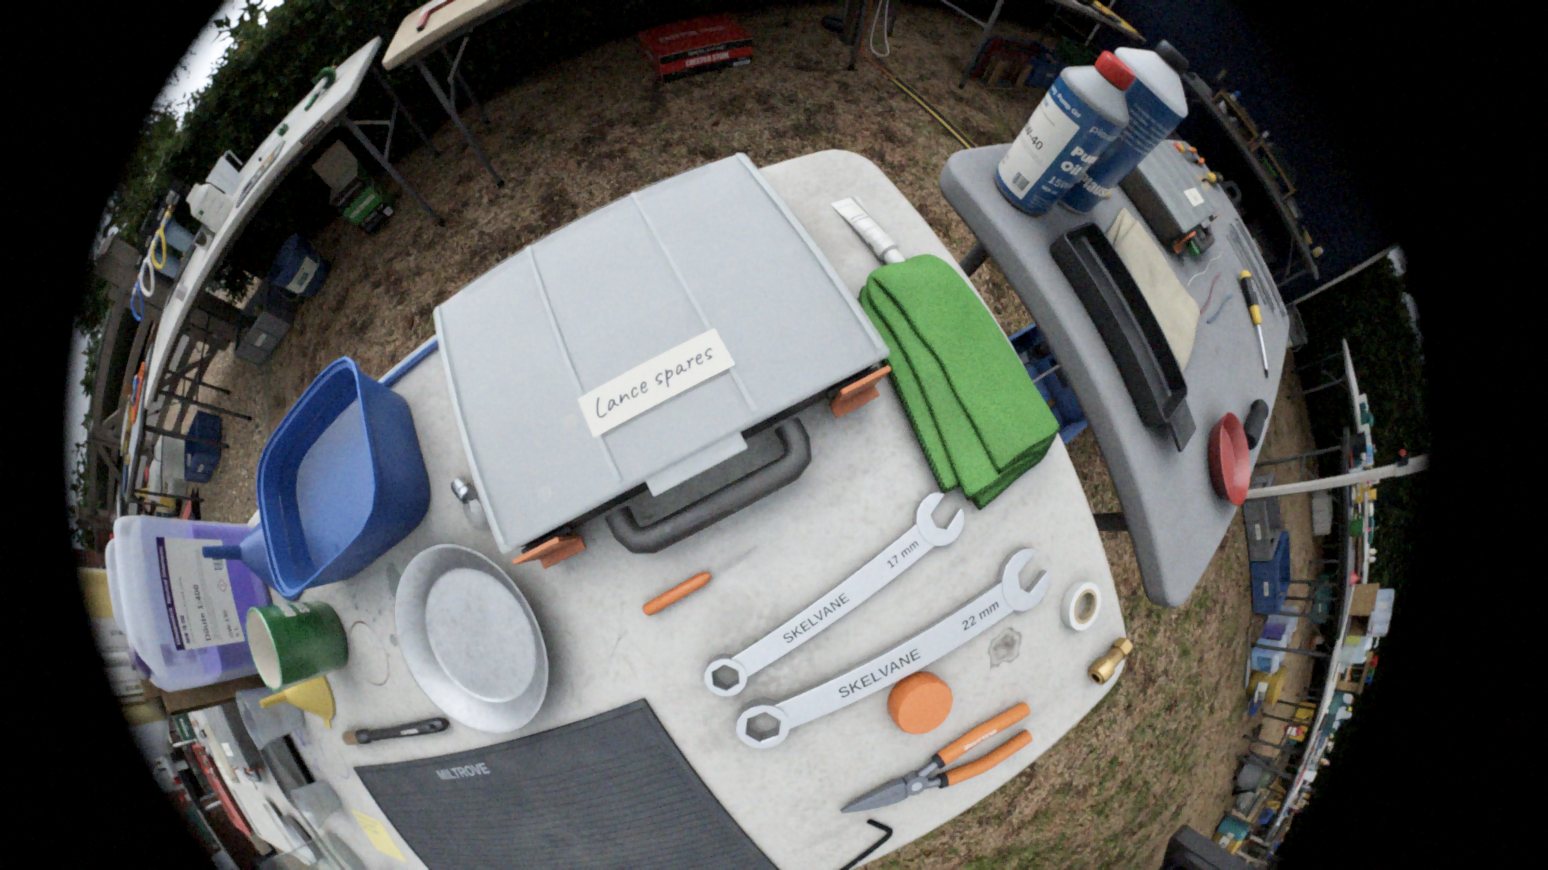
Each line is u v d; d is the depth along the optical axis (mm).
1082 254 284
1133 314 272
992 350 255
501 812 213
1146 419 251
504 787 219
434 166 1223
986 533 264
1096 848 712
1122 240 285
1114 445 269
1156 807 711
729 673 247
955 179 301
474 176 1196
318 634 202
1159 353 259
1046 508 267
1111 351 266
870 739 238
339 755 206
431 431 272
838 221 304
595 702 241
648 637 251
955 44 1437
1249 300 290
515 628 244
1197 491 249
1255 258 334
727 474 269
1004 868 751
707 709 242
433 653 235
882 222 305
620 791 225
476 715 217
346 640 236
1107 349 270
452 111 763
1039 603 254
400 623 221
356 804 192
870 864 799
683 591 248
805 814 225
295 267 917
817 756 236
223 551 151
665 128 1212
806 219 304
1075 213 297
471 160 1218
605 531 262
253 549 191
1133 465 254
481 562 236
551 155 1203
